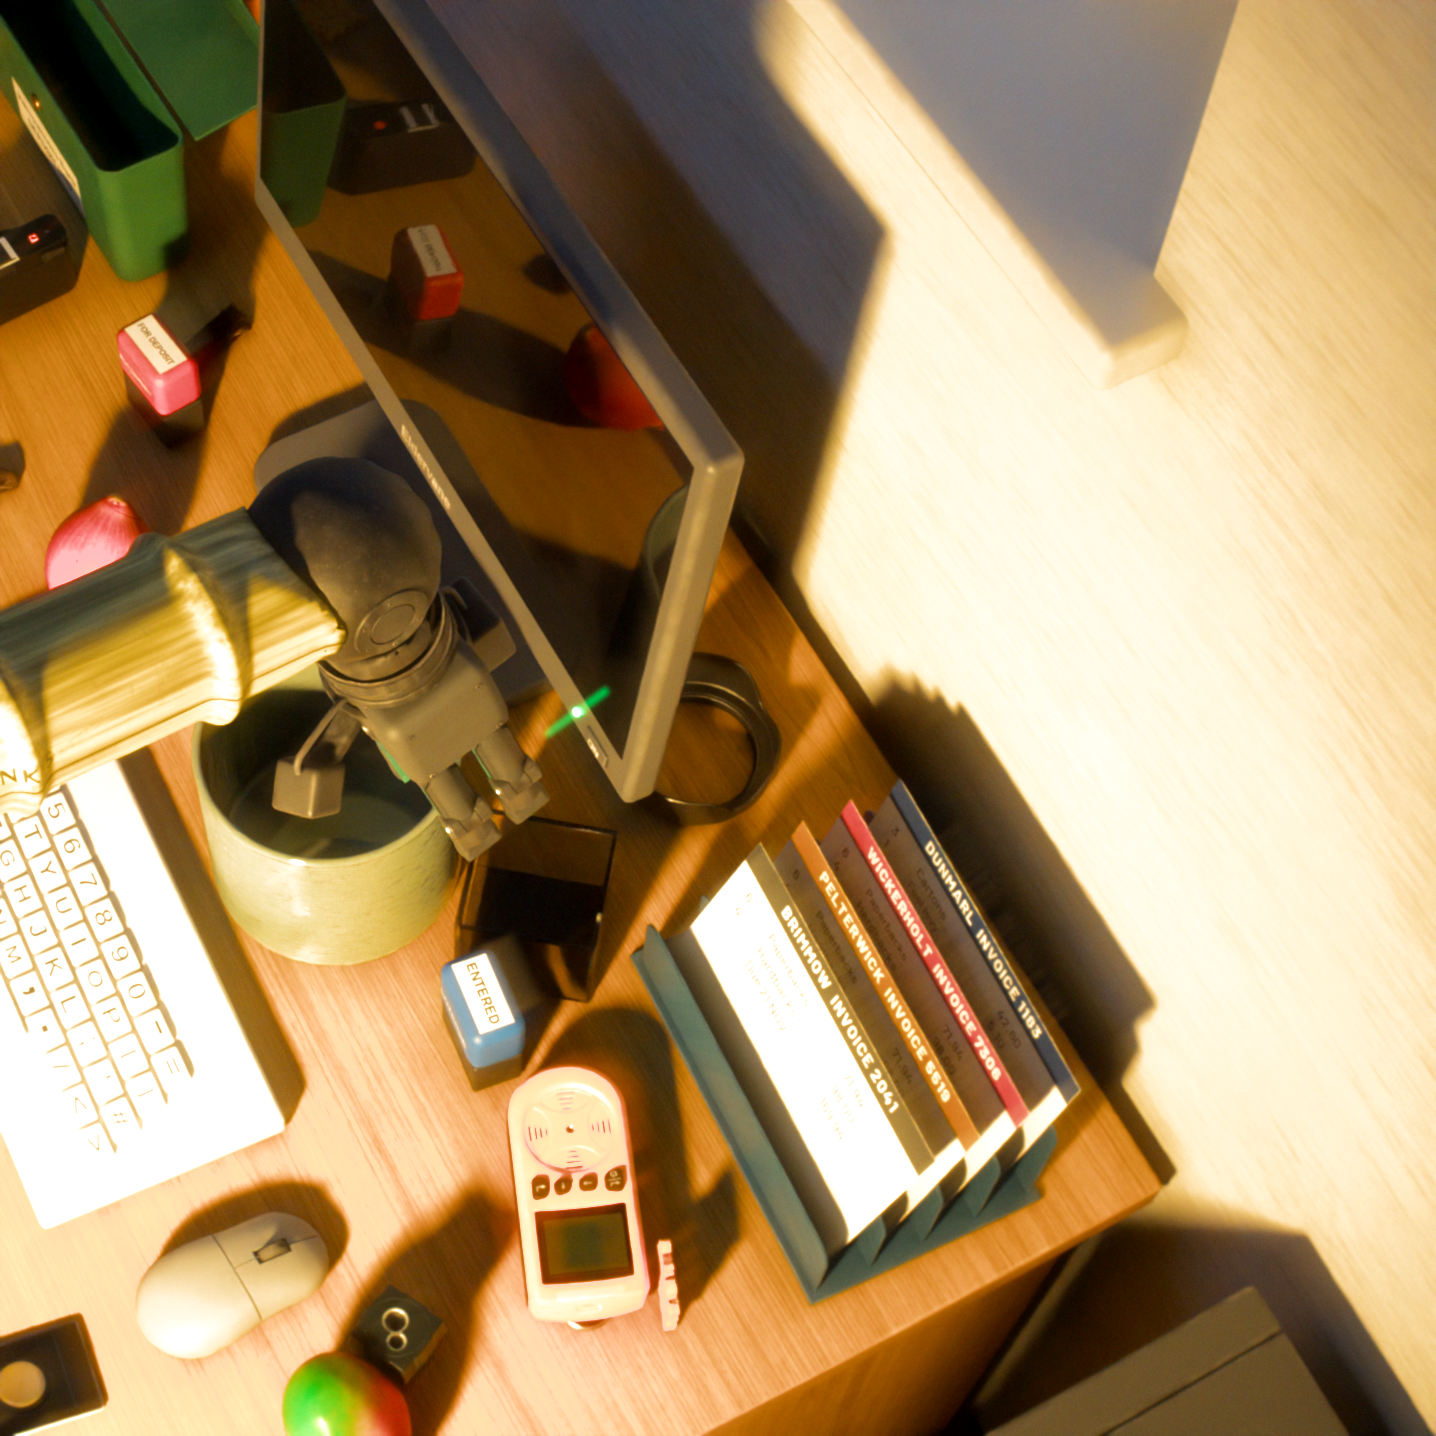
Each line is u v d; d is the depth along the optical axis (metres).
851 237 1.436
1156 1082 1.497
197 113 1.766
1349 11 0.948
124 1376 1.465
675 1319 1.443
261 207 1.760
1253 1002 1.345
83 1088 1.533
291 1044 1.566
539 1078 1.511
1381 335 1.015
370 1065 1.557
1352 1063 1.267
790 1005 1.474
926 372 1.418
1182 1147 1.497
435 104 1.419
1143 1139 1.545
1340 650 1.137
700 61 1.523
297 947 1.574
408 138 1.472
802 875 1.492
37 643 1.067
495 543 1.576
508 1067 1.529
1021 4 1.246
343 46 1.513
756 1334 1.466
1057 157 1.196
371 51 1.476
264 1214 1.494
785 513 1.690
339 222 1.627
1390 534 1.064
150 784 1.656
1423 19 0.909
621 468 1.365
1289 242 1.049
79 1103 1.529
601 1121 1.499
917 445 1.466
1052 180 1.189
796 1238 1.470
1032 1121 1.438
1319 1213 1.361
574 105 1.739
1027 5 1.245
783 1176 1.450
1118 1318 1.692
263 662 1.107
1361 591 1.102
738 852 1.621
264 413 1.797
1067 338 1.164
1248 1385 1.319
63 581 1.669
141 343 1.732
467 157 1.405
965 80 1.221
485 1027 1.484
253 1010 1.577
